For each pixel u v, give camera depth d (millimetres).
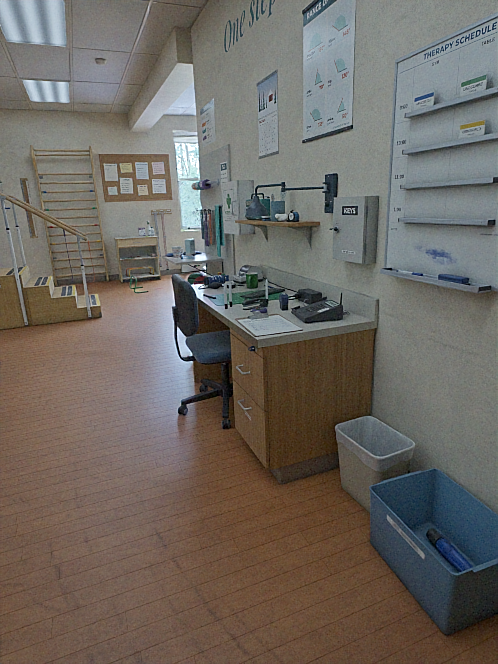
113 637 1305
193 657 1239
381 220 1822
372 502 1554
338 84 1962
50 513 1852
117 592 1458
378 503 1514
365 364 1978
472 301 1448
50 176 7071
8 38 3946
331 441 2022
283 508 1828
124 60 4663
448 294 1540
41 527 1772
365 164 1868
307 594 1423
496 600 1300
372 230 1842
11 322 4826
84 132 7091
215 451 2270
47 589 1480
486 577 1243
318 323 1921
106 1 3326
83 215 7409
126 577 1516
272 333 1787
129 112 7053
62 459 2251
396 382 1881
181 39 3876
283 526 1726
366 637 1276
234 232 3172
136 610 1390
